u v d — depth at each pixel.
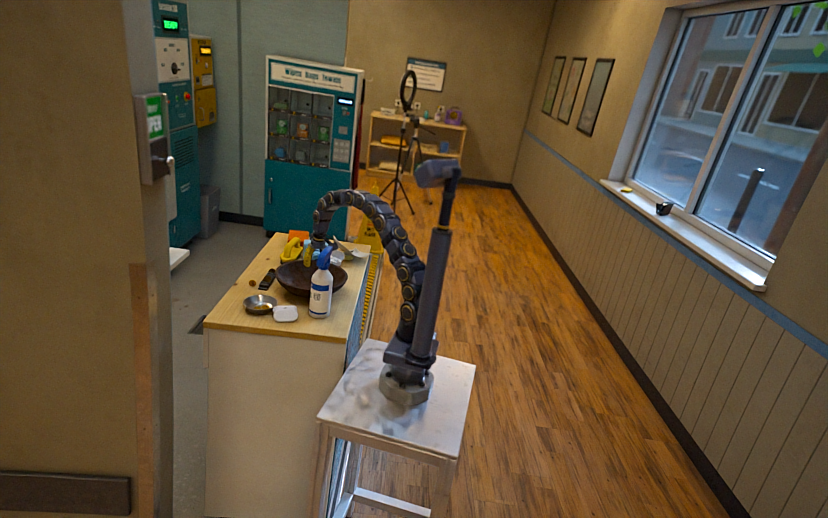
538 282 4.599
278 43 4.291
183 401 2.572
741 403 2.421
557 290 4.492
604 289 3.967
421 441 1.368
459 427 1.440
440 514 1.418
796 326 2.181
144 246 1.324
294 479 1.843
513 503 2.271
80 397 1.504
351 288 1.934
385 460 2.382
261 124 4.539
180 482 2.147
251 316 1.651
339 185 4.415
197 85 4.054
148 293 1.377
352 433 1.394
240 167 4.688
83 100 1.192
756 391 2.343
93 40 1.145
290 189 4.436
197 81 4.075
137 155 1.236
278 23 4.236
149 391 1.494
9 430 1.547
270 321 1.638
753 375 2.370
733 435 2.453
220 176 4.725
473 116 7.432
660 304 3.168
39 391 1.496
